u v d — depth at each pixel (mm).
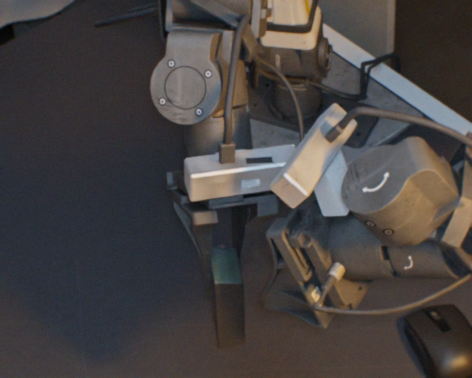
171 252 1402
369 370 1268
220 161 956
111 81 1621
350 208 882
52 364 1299
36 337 1326
